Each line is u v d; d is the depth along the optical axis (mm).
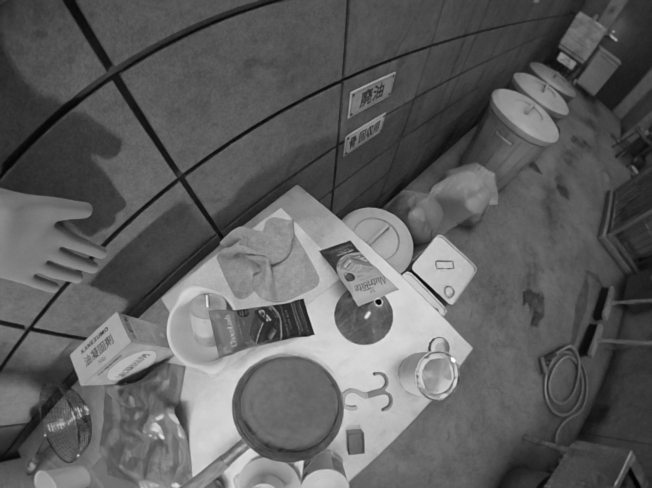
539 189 1472
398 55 469
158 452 422
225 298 444
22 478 414
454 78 754
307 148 557
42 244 208
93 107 202
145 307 560
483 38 620
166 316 521
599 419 853
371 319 431
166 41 207
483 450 1016
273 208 582
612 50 1294
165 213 412
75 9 115
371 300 396
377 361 467
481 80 966
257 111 380
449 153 1594
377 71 478
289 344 488
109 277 410
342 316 474
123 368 378
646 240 941
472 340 1203
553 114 1017
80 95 188
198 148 361
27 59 114
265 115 399
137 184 328
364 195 1081
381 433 425
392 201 1484
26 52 109
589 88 1873
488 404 1090
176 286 536
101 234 337
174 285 541
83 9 117
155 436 438
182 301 450
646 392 636
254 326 413
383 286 410
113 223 342
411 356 443
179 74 245
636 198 1009
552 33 1217
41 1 85
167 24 184
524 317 1208
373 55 426
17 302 274
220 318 392
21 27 89
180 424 450
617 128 1788
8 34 85
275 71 333
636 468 357
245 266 534
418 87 652
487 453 1007
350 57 397
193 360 426
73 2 109
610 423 761
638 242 998
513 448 992
